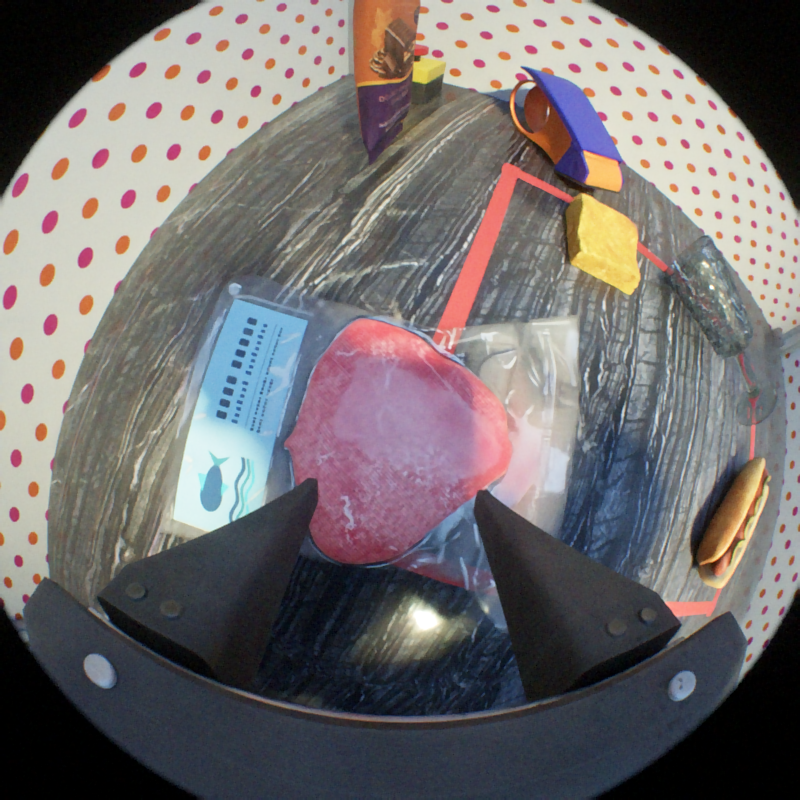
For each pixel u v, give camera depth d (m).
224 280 0.182
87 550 0.135
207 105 0.141
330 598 0.149
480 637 0.147
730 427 0.185
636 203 0.232
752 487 0.132
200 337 0.174
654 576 0.155
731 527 0.125
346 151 0.213
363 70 0.118
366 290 0.184
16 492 0.090
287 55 0.157
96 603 0.124
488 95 0.262
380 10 0.062
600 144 0.171
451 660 0.143
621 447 0.174
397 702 0.134
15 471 0.091
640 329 0.193
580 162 0.185
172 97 0.100
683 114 0.103
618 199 0.229
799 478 0.129
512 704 0.133
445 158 0.217
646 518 0.165
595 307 0.193
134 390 0.164
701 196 0.200
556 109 0.167
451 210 0.202
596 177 0.189
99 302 0.164
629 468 0.171
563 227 0.208
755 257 0.183
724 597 0.145
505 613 0.064
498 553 0.078
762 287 0.207
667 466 0.173
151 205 0.168
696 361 0.194
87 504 0.144
